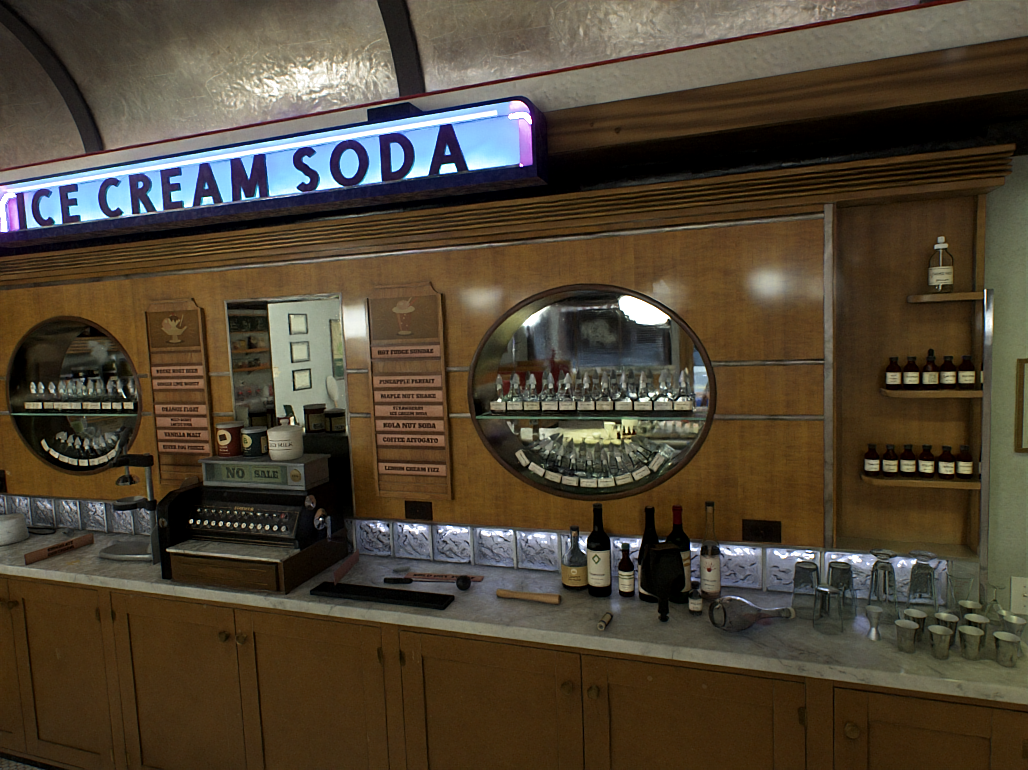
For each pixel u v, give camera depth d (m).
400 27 2.100
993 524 1.981
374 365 2.477
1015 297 1.908
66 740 2.700
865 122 1.824
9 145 2.825
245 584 2.274
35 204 2.559
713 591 2.016
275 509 2.363
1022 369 1.902
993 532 1.983
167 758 2.512
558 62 2.025
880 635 1.761
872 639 1.757
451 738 2.077
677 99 1.848
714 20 1.859
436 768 2.107
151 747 2.536
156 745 2.526
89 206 2.605
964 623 1.784
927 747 1.618
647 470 2.200
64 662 2.657
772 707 1.734
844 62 1.709
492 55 2.080
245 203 2.212
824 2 1.765
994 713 1.555
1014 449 1.945
